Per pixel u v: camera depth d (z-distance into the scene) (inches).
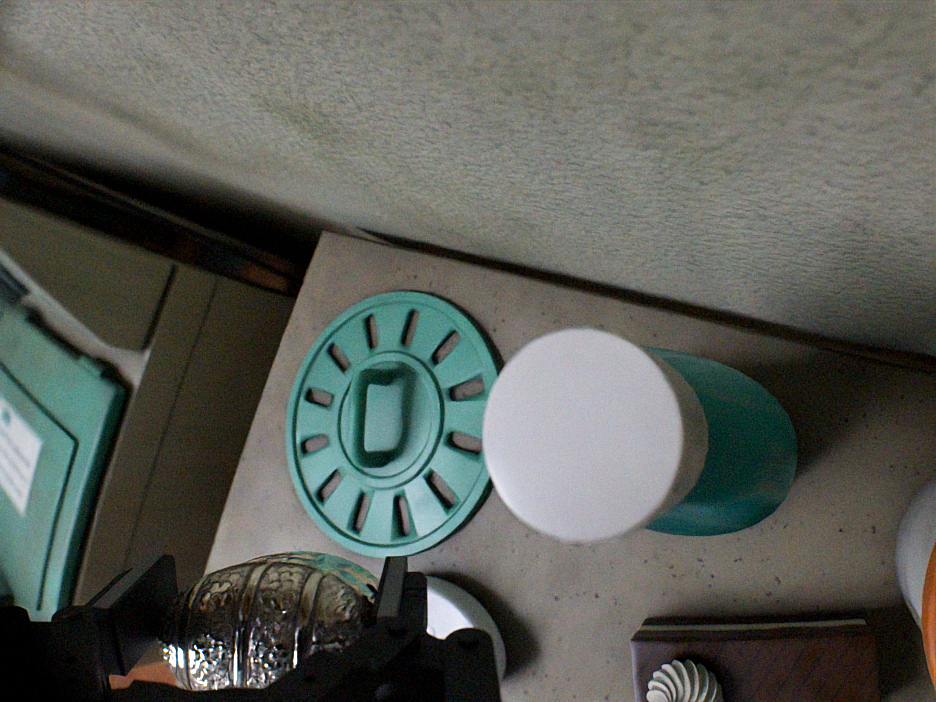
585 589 12.95
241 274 65.01
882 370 11.75
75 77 11.22
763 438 6.33
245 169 15.86
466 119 7.48
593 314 14.71
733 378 6.86
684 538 12.43
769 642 9.85
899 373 11.59
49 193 57.38
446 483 14.90
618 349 4.70
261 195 19.81
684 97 5.31
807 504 11.64
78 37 8.57
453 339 16.19
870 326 11.28
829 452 11.75
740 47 4.32
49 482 18.50
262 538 17.02
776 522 11.78
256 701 3.83
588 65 5.29
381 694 5.07
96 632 4.61
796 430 12.13
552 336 4.96
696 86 5.06
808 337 14.34
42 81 12.45
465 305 16.34
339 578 6.37
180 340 20.20
